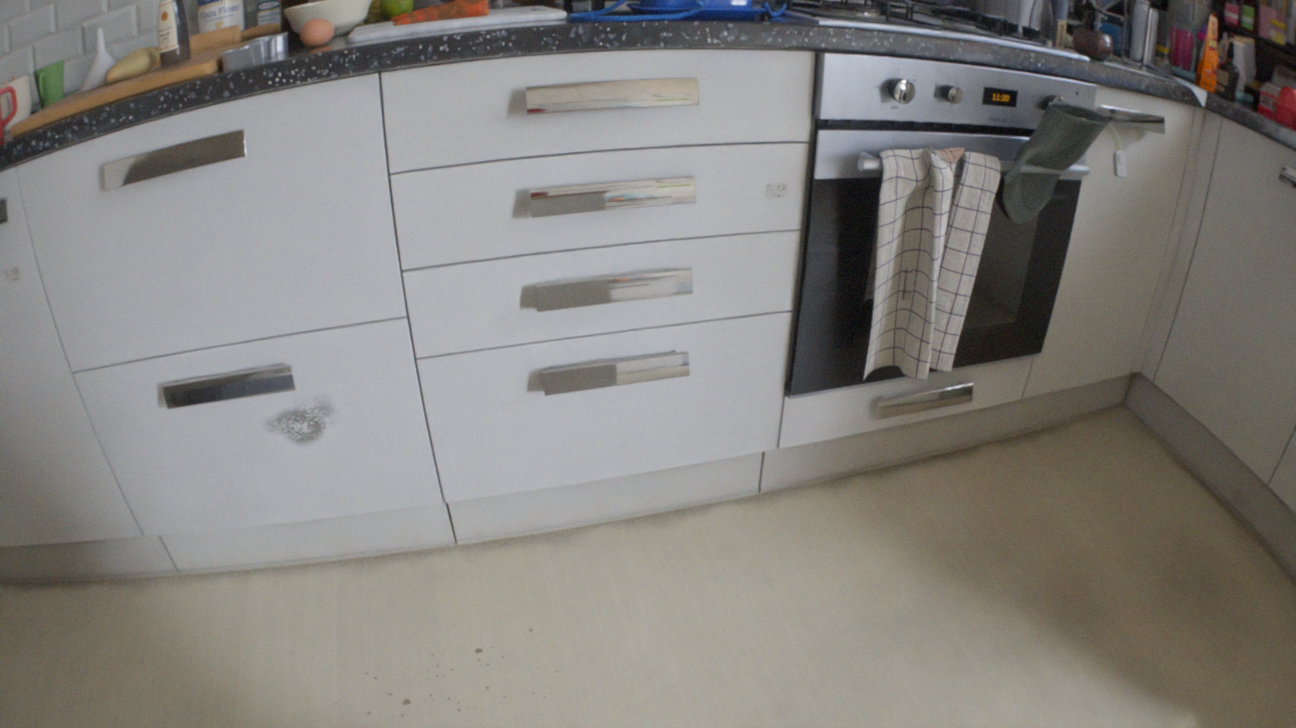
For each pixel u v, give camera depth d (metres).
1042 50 1.076
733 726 1.021
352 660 1.087
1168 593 1.177
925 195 1.073
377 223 0.942
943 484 1.502
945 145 1.097
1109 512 1.399
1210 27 1.185
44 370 0.860
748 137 1.028
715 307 1.164
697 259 1.110
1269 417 1.197
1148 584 1.206
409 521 1.285
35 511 0.966
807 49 0.997
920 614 1.202
